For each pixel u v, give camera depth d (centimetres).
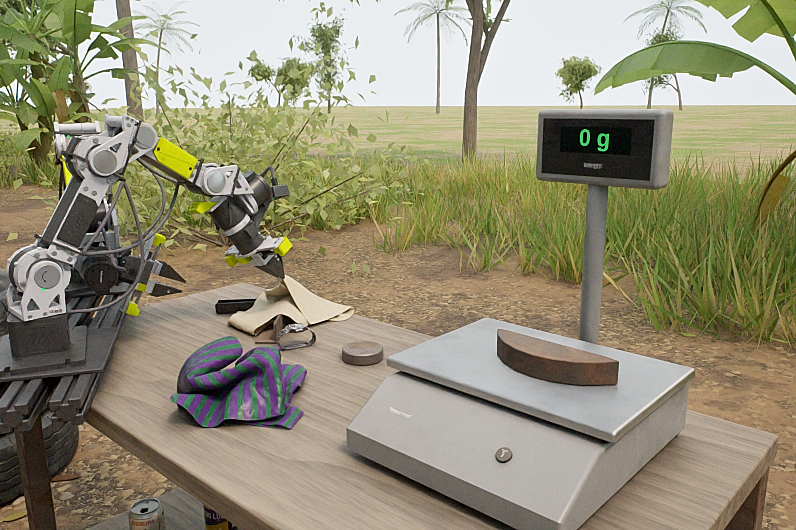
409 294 410.8
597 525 70.7
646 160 85.2
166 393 103.8
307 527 70.8
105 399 101.8
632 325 351.2
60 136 125.3
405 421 81.1
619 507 73.8
